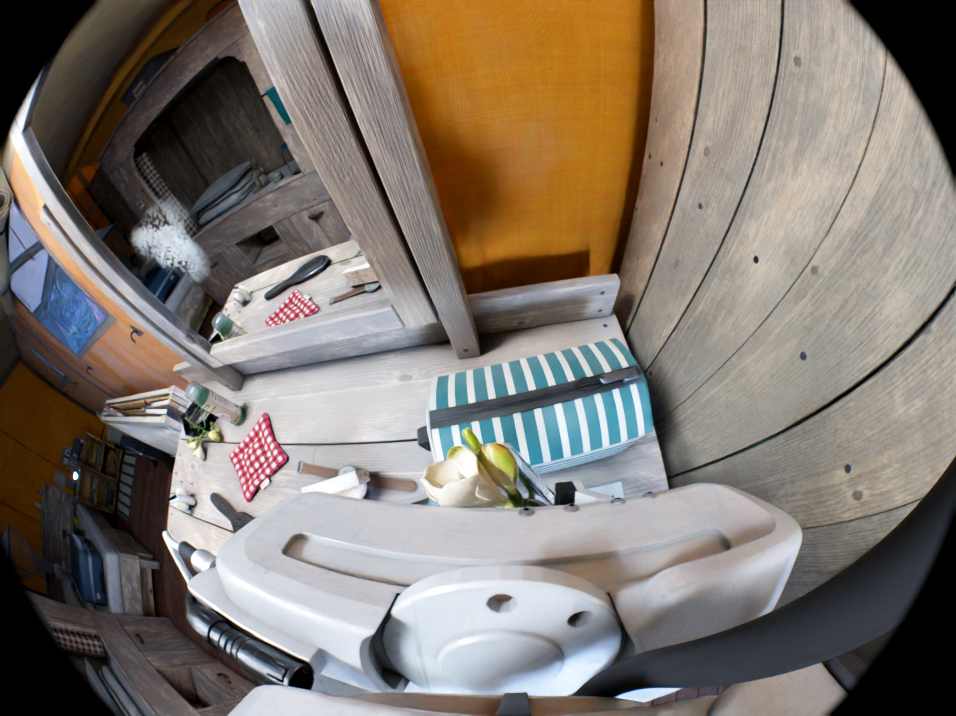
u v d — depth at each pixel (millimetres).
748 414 213
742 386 223
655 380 441
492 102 293
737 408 232
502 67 250
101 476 1198
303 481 423
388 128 183
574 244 512
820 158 70
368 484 402
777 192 128
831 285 97
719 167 188
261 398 533
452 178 391
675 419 378
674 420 381
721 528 60
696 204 247
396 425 453
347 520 93
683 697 381
